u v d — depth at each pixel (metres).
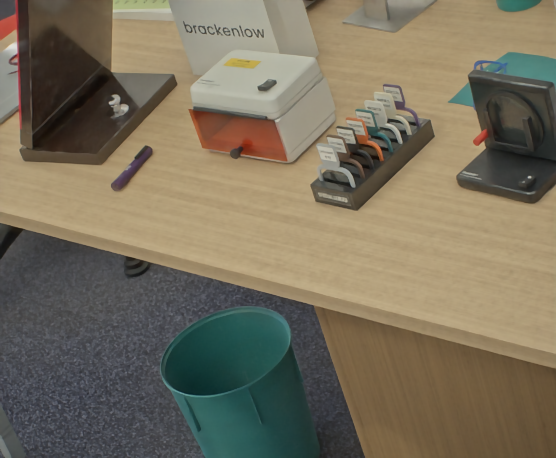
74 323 3.469
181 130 2.484
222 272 2.138
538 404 2.079
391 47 2.512
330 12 2.677
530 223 2.016
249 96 2.271
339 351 2.301
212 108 2.329
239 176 2.317
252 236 2.175
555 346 1.807
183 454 3.000
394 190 2.169
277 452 2.775
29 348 3.439
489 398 2.139
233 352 2.908
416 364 2.199
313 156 2.304
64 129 2.551
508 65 2.359
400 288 1.981
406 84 2.401
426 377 2.202
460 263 1.988
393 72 2.443
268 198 2.245
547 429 2.099
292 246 2.127
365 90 2.422
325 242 2.113
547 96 2.018
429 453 2.312
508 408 2.125
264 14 2.449
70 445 3.120
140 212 2.313
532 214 2.031
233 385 2.939
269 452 2.768
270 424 2.738
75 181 2.445
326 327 2.283
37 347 3.433
